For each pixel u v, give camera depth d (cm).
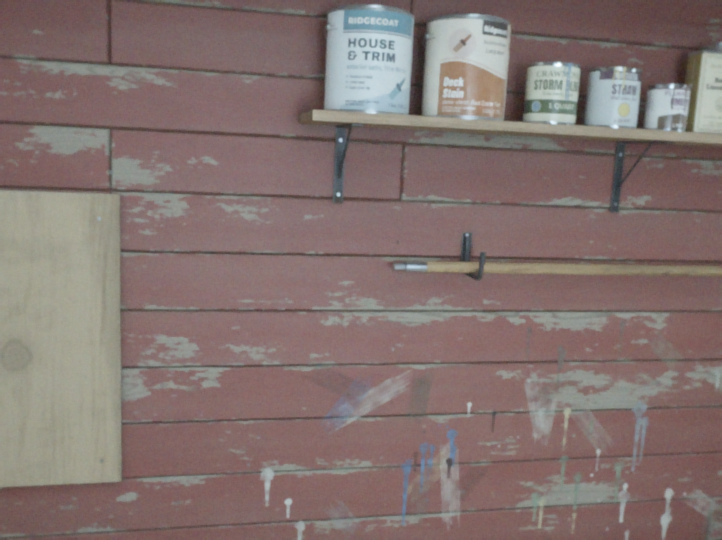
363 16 130.7
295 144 151.1
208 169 148.4
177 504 159.2
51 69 139.4
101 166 144.2
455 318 165.0
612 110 146.7
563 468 177.3
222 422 158.3
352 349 161.3
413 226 159.3
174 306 151.7
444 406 168.1
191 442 157.4
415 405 166.6
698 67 155.0
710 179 172.1
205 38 144.1
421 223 159.5
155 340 152.1
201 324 153.5
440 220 160.3
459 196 160.3
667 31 163.6
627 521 183.8
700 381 181.1
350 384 162.6
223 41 144.8
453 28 135.6
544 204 164.9
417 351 164.5
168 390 154.5
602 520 182.2
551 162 163.3
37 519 153.5
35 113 140.1
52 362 147.5
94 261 145.8
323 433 163.2
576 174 165.0
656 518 185.5
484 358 168.1
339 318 159.4
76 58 139.9
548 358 171.5
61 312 146.2
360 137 153.6
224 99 146.8
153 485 157.3
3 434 148.0
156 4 141.3
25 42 137.7
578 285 169.8
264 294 155.2
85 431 151.2
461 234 161.9
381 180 156.1
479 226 162.4
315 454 163.7
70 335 147.3
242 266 153.2
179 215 148.8
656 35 163.2
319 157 152.6
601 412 176.9
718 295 178.0
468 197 160.7
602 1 159.3
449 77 137.2
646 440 180.9
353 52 132.1
